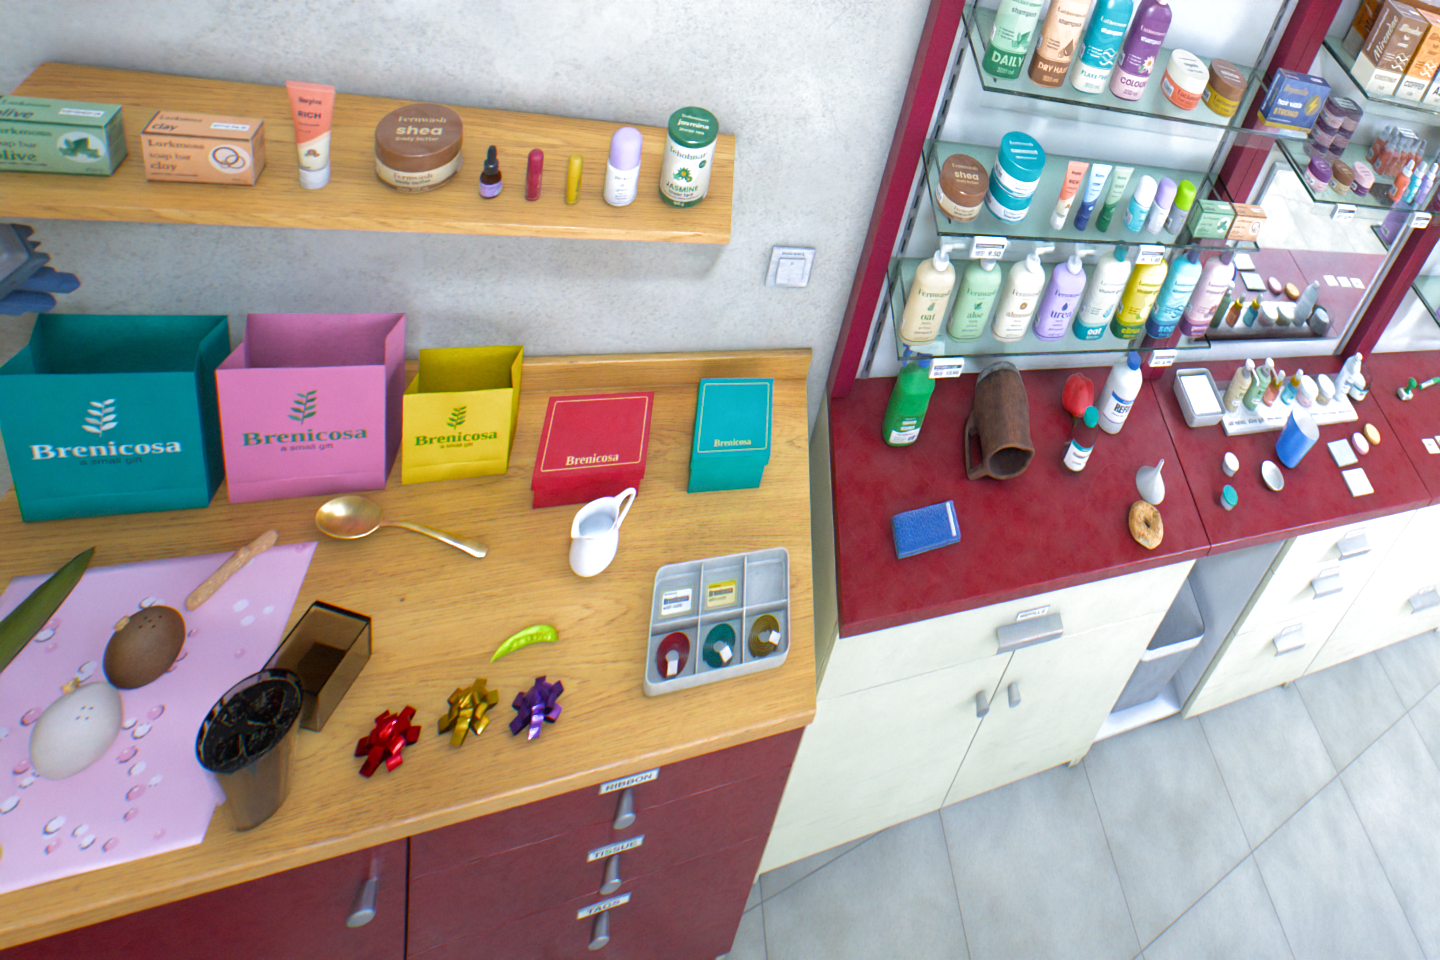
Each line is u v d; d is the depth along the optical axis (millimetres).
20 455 985
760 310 1555
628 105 1258
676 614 1261
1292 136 1593
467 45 1124
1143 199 1538
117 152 887
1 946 822
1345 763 2536
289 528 1135
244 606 1059
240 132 919
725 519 1398
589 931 1324
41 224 1019
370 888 1033
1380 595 2531
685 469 1429
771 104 1358
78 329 1019
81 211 852
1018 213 1411
